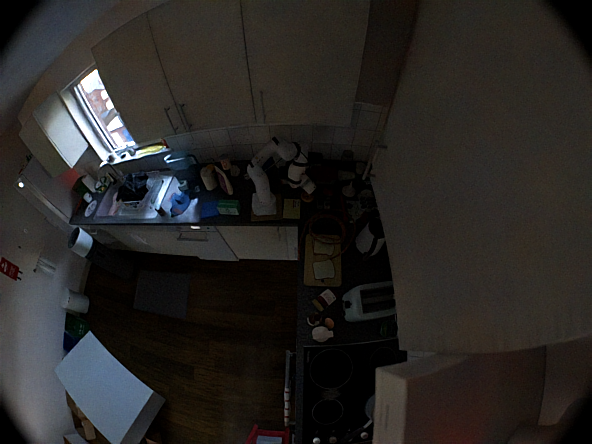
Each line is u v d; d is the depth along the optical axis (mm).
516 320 112
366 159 1439
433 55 218
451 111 228
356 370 754
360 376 736
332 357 795
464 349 191
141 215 1218
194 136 1235
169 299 1752
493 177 168
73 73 447
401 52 685
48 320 882
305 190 1172
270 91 722
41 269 926
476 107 169
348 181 1342
